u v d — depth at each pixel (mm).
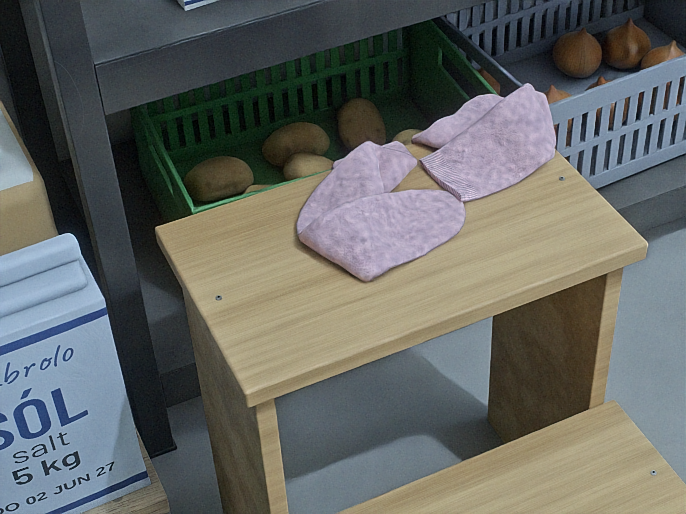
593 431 1225
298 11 1205
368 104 1694
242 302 1065
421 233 1108
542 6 1796
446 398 1553
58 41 1112
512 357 1389
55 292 1149
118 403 1238
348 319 1044
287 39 1219
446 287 1067
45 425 1197
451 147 1182
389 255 1076
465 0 1285
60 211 1740
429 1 1265
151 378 1423
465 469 1199
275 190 1173
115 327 1360
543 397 1345
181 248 1119
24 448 1203
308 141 1649
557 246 1098
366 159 1140
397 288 1069
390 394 1562
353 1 1225
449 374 1582
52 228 1307
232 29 1185
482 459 1207
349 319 1044
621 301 1662
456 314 1044
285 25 1208
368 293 1066
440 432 1514
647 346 1601
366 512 1168
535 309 1292
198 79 1203
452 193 1149
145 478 1314
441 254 1098
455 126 1194
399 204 1131
